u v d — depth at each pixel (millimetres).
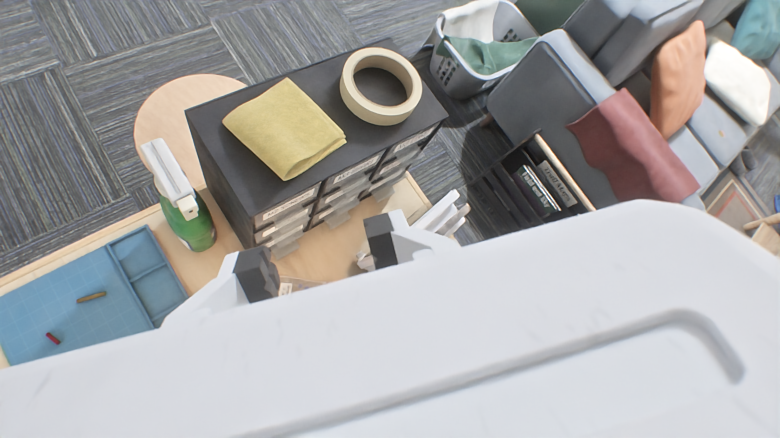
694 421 52
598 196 1554
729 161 1807
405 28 2042
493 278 86
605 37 1394
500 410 63
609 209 101
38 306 495
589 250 88
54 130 1374
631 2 1333
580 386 63
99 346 95
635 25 1305
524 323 74
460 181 1814
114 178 1382
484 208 1803
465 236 1724
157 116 896
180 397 75
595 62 1476
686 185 1351
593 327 70
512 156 1645
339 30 1909
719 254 78
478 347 71
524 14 2012
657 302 71
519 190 1584
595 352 68
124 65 1533
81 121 1413
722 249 79
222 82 973
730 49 1960
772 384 53
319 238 643
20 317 485
